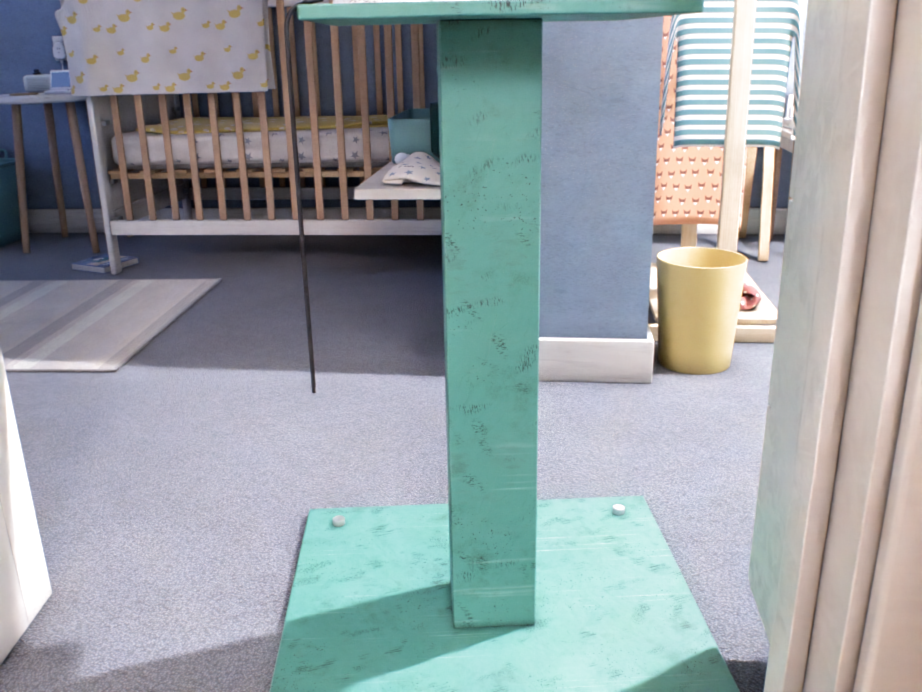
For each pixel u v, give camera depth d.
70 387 1.889
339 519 1.301
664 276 1.856
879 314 0.398
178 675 1.016
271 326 2.267
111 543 1.291
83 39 2.538
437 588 1.150
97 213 3.432
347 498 1.409
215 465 1.527
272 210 2.692
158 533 1.316
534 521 1.025
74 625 1.107
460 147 0.877
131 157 2.704
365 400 1.790
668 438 1.594
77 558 1.254
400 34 3.078
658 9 0.729
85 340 2.172
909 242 0.368
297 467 1.514
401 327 2.238
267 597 1.160
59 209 3.348
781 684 0.505
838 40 0.719
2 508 1.039
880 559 0.411
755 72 1.948
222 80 2.556
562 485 1.436
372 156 2.623
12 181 3.271
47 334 2.224
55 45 3.182
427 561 1.210
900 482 0.391
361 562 1.211
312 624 1.083
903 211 0.371
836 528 0.452
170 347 2.126
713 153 2.377
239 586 1.184
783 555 0.553
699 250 1.963
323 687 0.975
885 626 0.414
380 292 2.551
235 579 1.200
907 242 0.369
